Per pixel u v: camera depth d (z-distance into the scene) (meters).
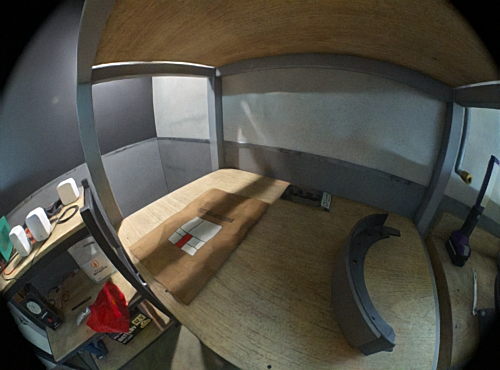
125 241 0.240
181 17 0.106
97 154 0.210
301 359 0.100
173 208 0.350
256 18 0.135
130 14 0.056
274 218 0.326
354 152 0.337
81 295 0.329
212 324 0.140
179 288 0.173
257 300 0.173
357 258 0.190
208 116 0.490
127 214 0.759
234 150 0.542
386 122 0.260
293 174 0.460
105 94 0.444
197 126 0.591
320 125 0.357
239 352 0.111
